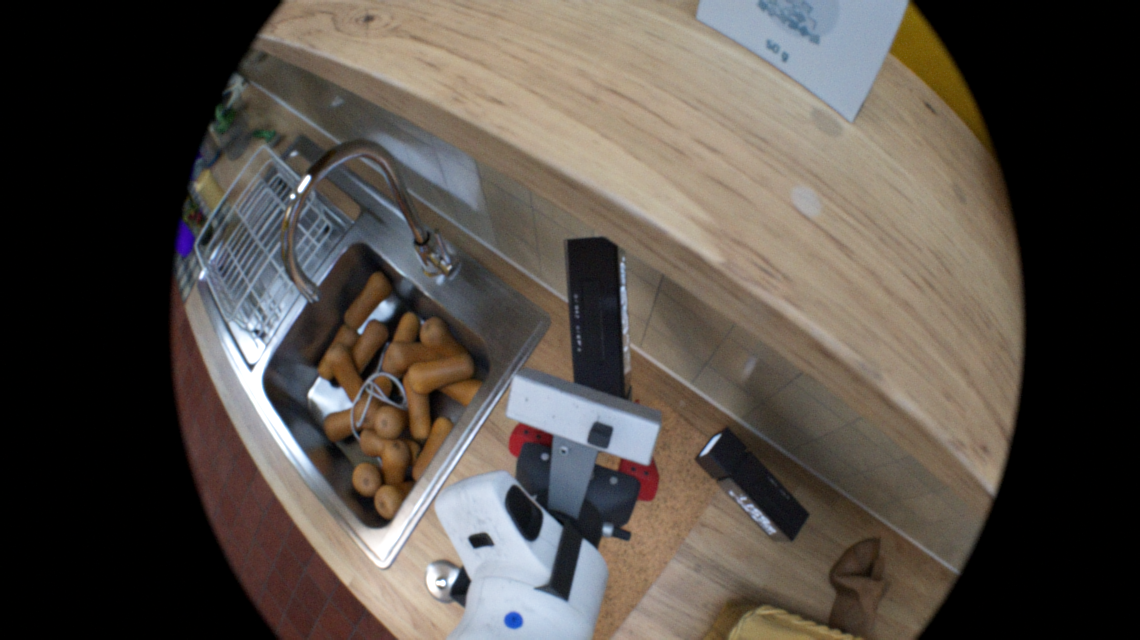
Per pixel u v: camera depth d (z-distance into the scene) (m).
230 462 1.422
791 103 0.146
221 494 1.352
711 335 0.556
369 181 0.856
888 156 0.141
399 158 0.745
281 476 0.622
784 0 0.128
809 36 0.132
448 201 0.758
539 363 0.724
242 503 1.364
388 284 0.862
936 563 0.585
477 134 0.141
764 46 0.151
